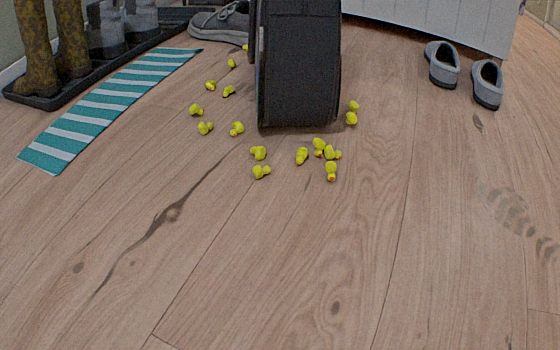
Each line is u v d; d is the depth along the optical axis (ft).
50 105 1.856
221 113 1.799
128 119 1.780
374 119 1.777
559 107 2.234
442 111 1.892
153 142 1.608
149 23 2.632
